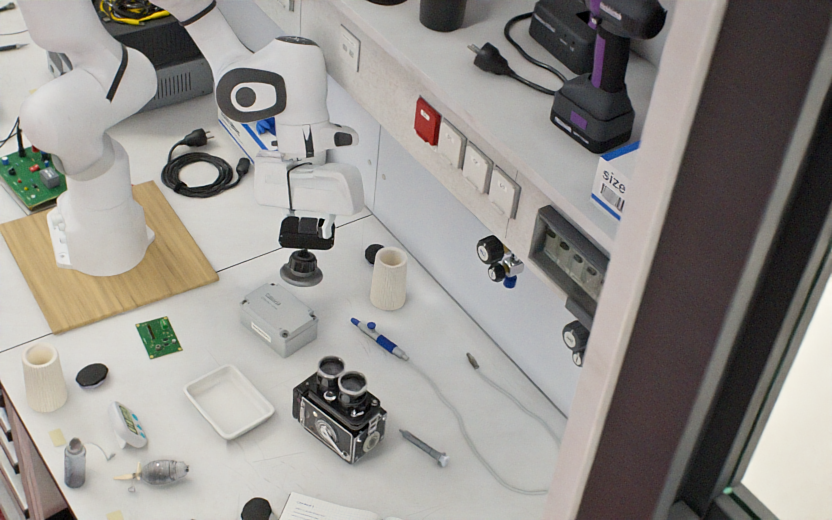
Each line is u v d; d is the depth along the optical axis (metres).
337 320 2.151
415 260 2.287
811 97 0.446
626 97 1.513
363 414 1.866
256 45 2.572
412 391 2.042
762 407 0.614
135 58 2.003
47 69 2.643
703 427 0.632
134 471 1.868
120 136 2.489
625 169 1.404
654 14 1.398
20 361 2.013
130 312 2.120
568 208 1.465
